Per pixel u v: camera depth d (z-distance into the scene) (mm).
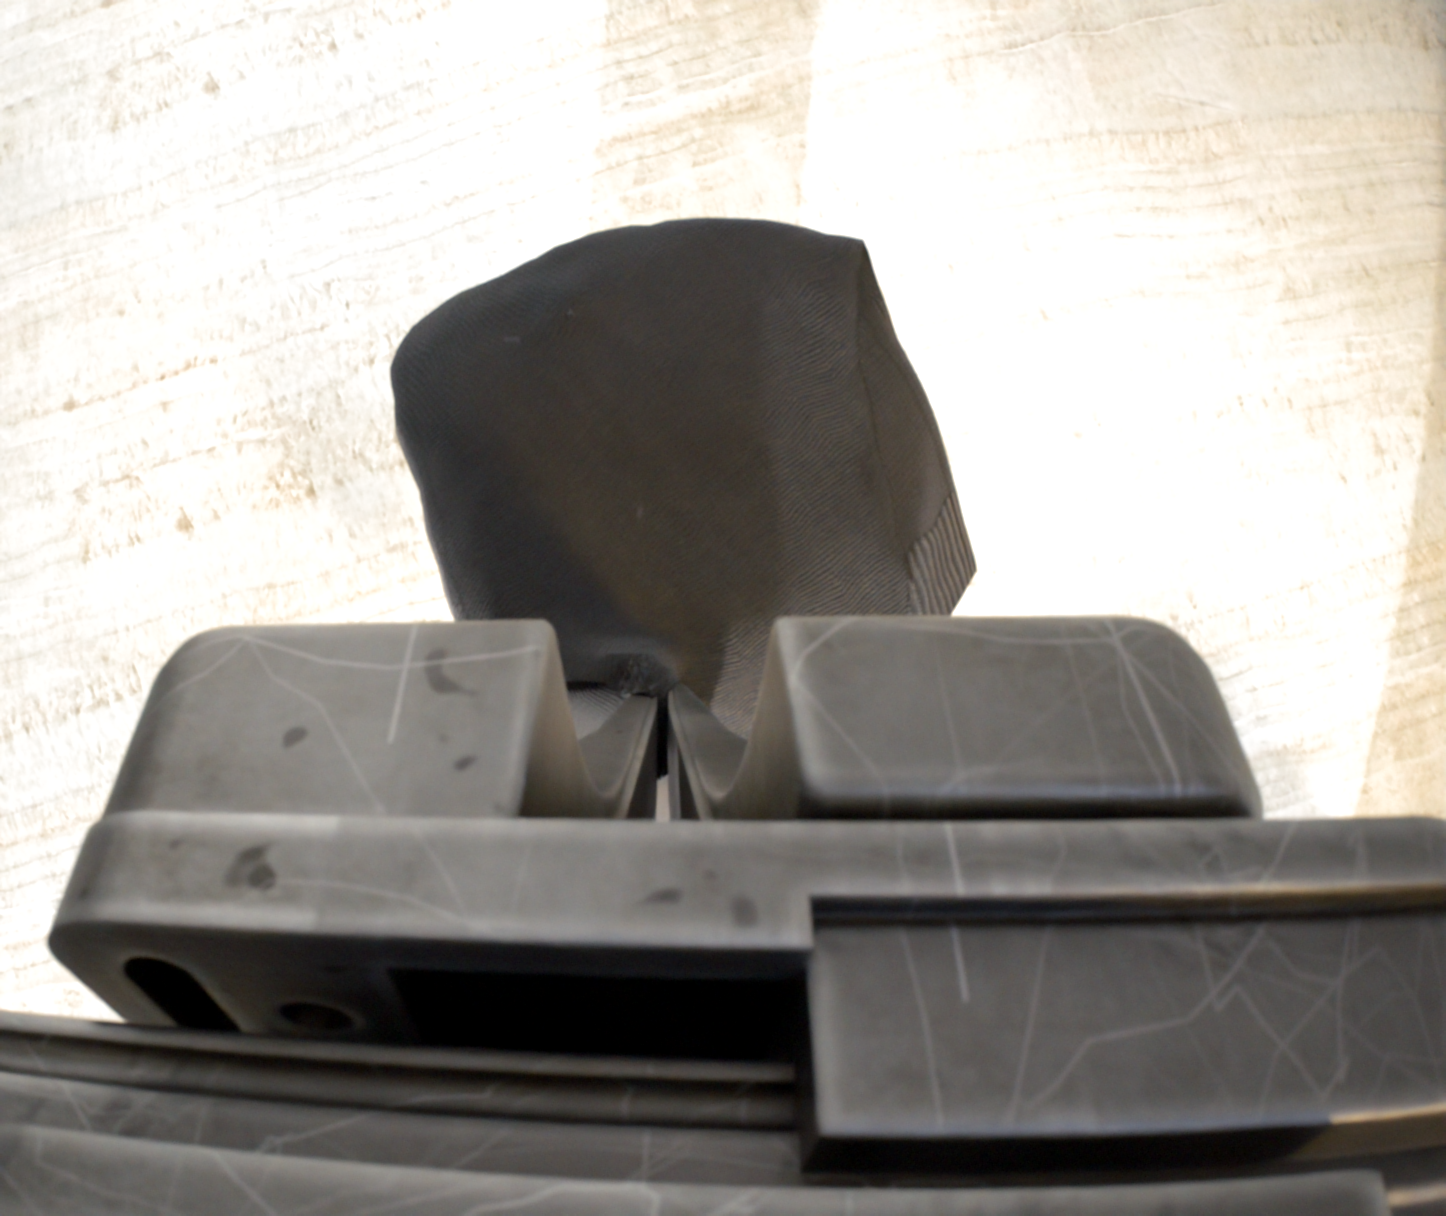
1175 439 292
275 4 338
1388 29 275
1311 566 284
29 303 353
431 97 329
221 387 341
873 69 305
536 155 323
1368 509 281
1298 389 285
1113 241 294
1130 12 291
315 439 335
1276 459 286
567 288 163
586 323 160
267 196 338
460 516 165
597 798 71
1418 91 274
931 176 303
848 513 156
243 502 339
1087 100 294
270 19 338
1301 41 281
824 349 156
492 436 164
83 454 349
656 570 156
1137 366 293
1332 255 282
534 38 323
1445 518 276
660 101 317
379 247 332
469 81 327
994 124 299
